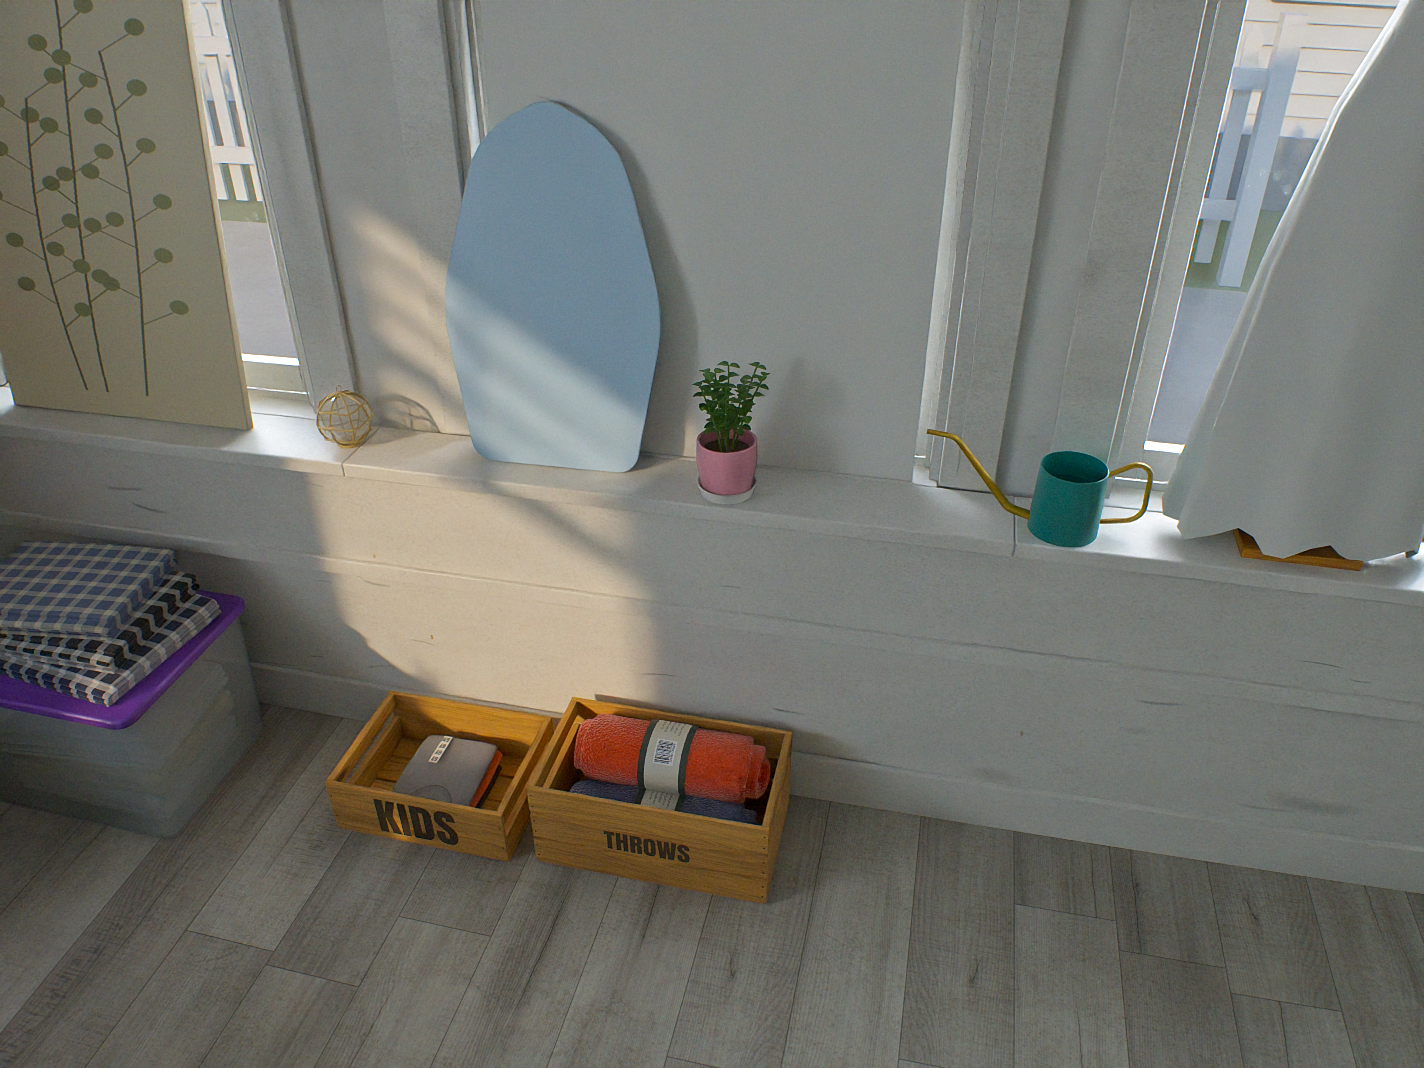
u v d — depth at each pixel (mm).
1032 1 1406
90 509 2177
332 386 2015
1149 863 1973
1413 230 1332
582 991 1759
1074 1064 1641
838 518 1748
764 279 1733
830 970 1791
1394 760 1774
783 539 1819
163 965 1794
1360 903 1886
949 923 1868
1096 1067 1636
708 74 1598
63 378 2072
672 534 1867
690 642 1991
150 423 2057
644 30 1588
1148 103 1439
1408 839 1856
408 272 1866
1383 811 1836
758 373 1815
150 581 1993
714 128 1635
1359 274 1378
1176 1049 1658
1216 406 1595
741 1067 1645
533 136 1680
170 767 2052
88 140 1841
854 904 1904
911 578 1802
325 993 1753
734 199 1681
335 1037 1686
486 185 1725
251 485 2035
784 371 1803
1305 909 1878
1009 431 1768
